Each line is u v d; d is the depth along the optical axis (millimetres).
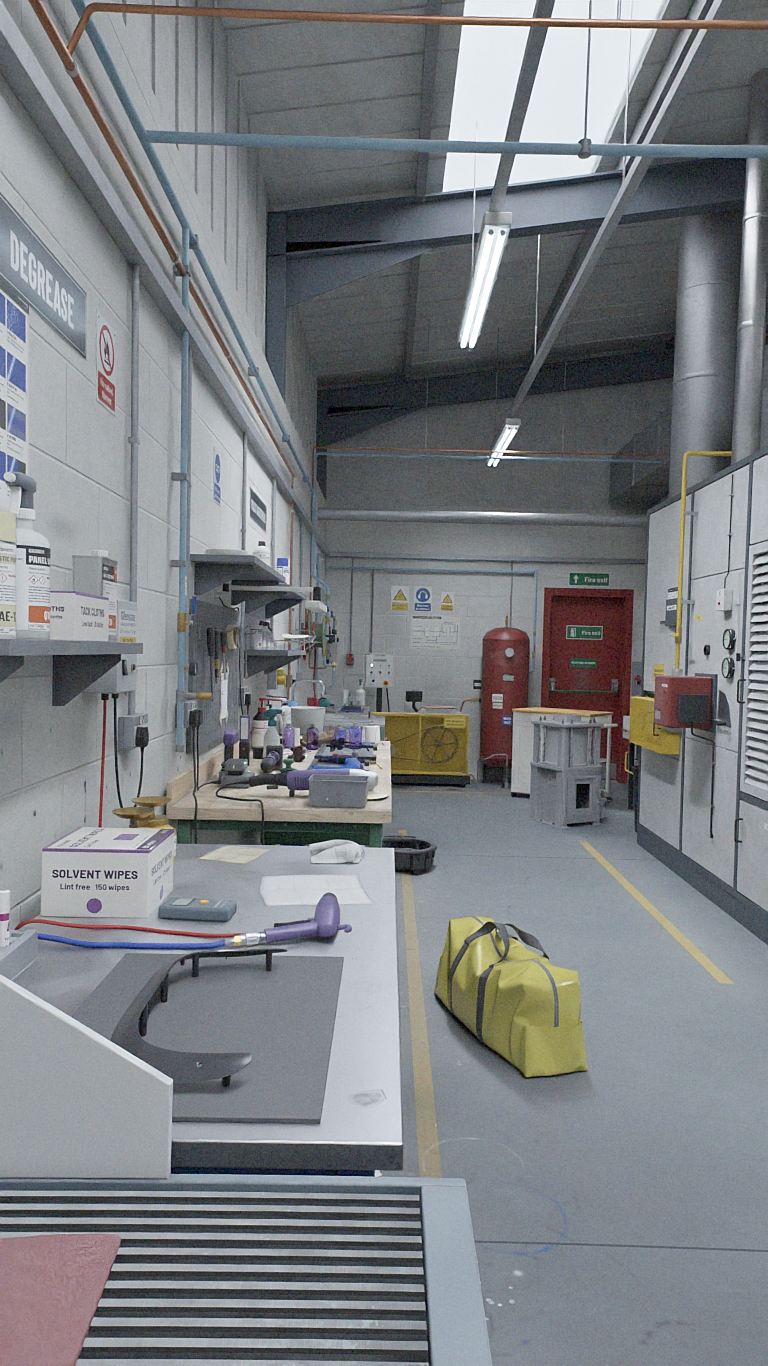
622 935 4633
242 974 1427
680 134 5758
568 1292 2062
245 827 2957
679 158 6051
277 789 3314
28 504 1567
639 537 10009
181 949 1556
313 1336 709
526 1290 2064
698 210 5910
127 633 2192
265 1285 752
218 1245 808
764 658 4661
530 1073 3038
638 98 5310
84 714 2155
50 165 1893
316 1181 899
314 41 4491
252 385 4593
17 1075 893
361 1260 789
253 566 3397
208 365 3289
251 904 1833
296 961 1491
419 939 4482
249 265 5179
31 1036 891
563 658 10206
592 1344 1915
